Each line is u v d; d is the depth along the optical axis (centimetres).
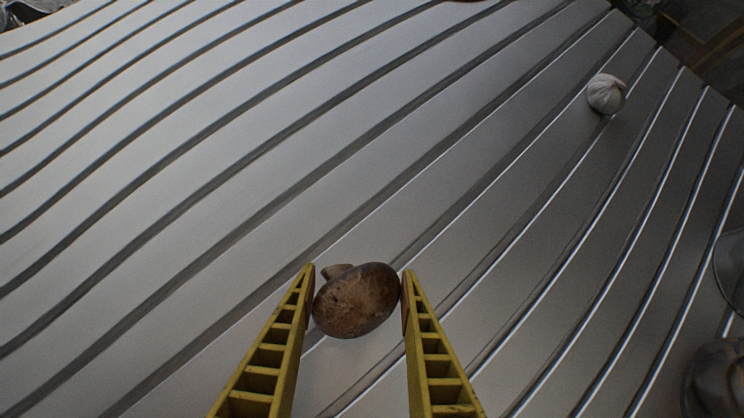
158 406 23.6
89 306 25.9
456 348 27.8
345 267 20.4
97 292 26.4
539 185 34.5
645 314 30.0
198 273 28.3
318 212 31.3
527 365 27.6
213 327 26.9
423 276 30.0
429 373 15.0
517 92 39.0
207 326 26.7
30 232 27.5
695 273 33.7
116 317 25.9
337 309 18.5
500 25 43.7
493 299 29.7
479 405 12.4
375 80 39.1
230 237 30.2
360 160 33.6
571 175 35.4
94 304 26.0
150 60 36.6
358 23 40.9
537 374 28.4
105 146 31.9
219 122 34.4
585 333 29.0
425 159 35.7
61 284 26.2
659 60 47.0
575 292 30.4
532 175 34.8
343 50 40.0
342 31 40.1
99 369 24.0
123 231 28.8
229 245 30.7
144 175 31.4
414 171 35.1
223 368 25.6
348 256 30.1
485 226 32.2
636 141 40.3
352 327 19.0
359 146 35.6
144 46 37.4
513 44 42.4
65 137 31.8
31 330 24.7
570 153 36.5
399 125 35.5
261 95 36.0
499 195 33.6
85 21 38.9
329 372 26.3
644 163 37.5
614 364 27.9
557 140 37.0
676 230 35.5
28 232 27.5
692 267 32.6
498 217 32.7
